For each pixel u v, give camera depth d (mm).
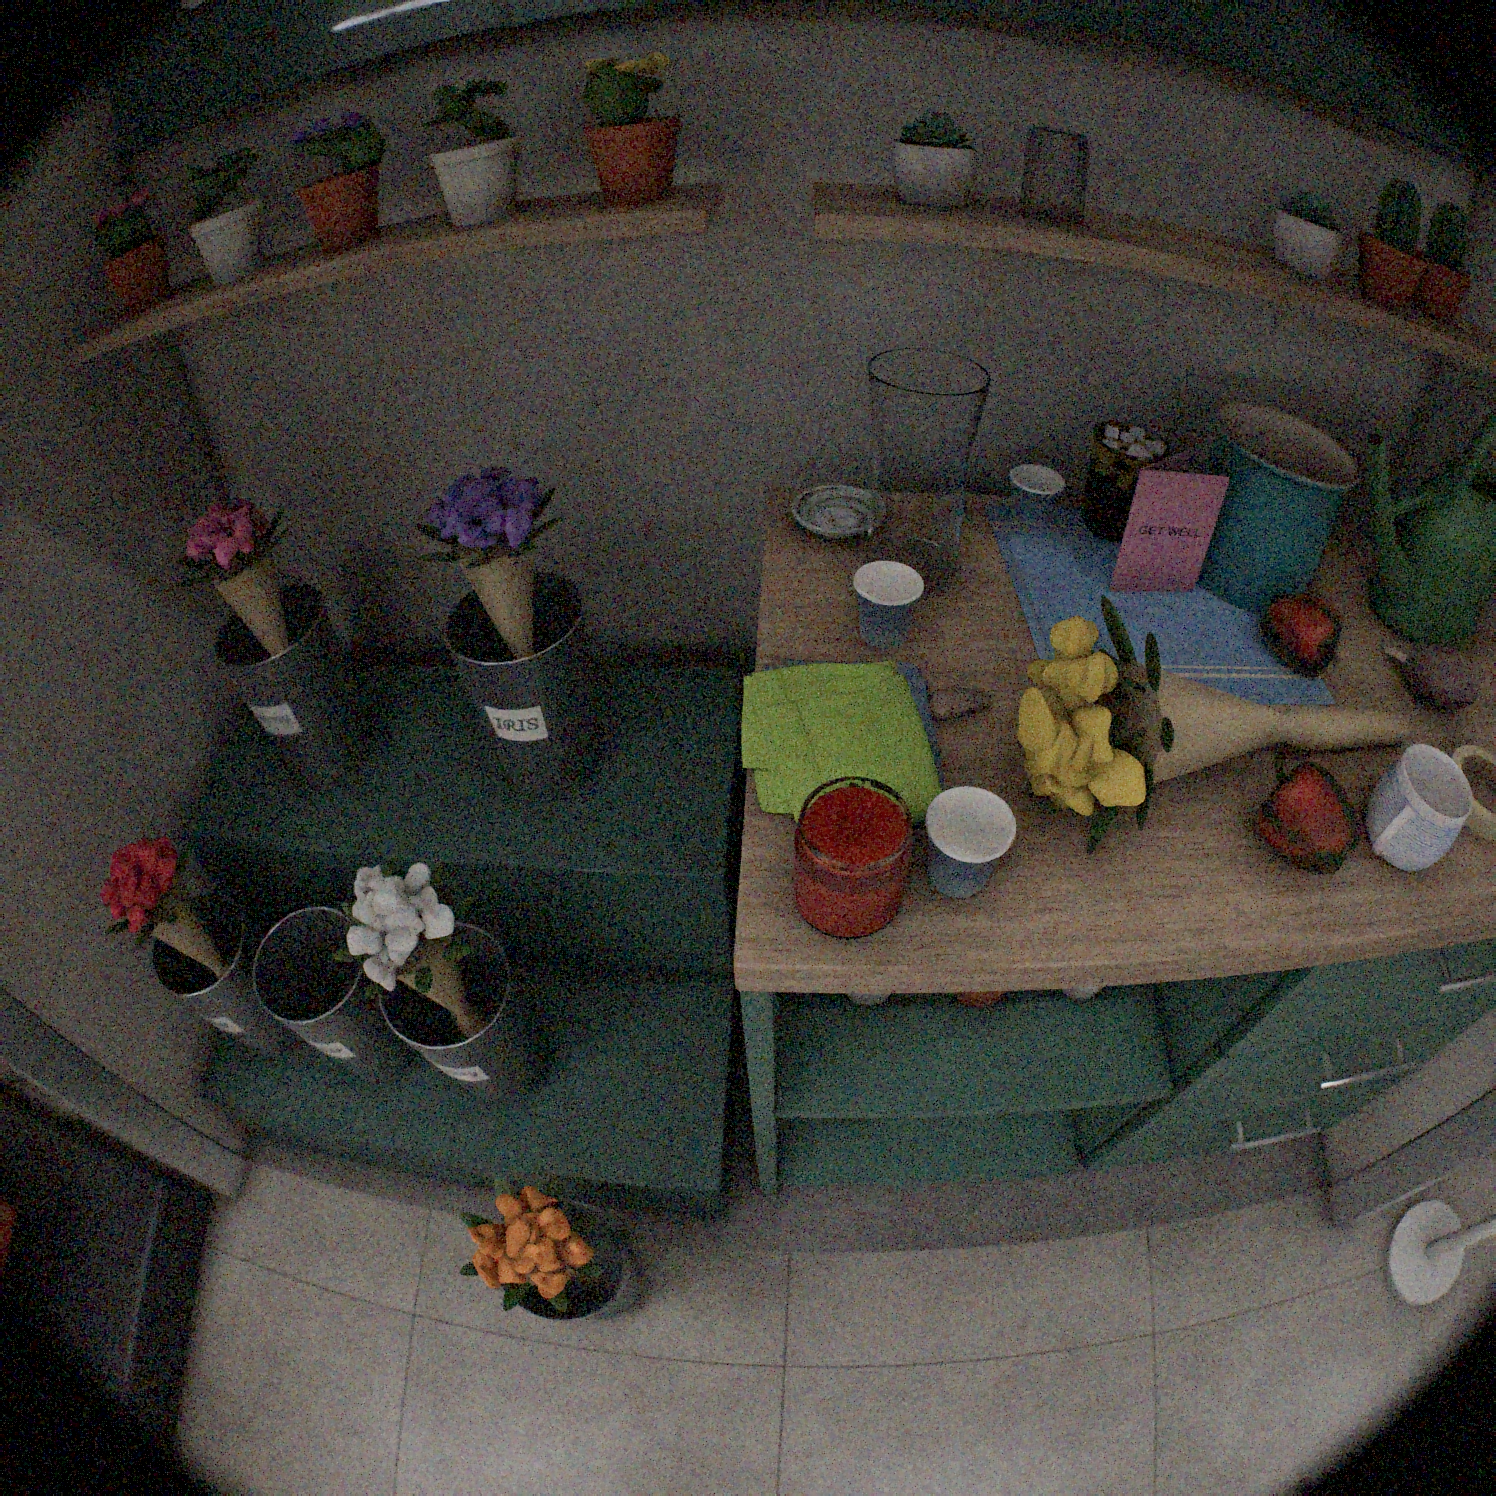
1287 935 532
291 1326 977
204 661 1186
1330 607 679
